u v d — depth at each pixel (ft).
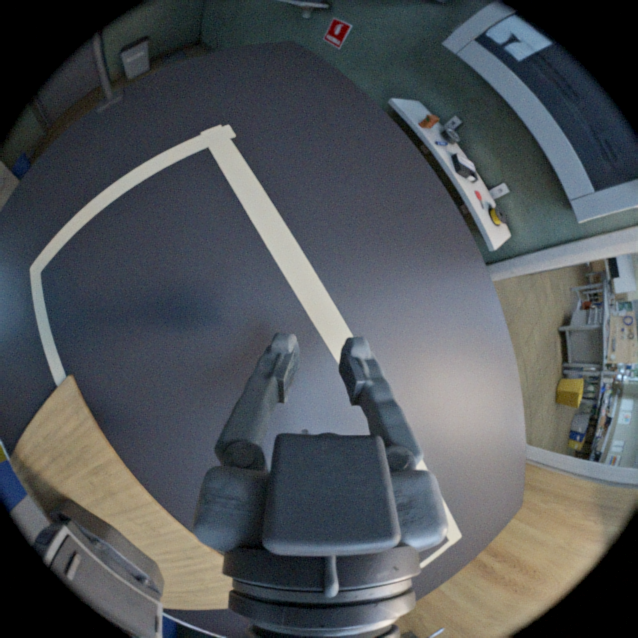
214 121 0.733
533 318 5.607
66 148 0.440
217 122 0.738
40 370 0.463
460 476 1.013
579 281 8.584
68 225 0.531
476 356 1.043
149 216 0.667
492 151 1.244
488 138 1.186
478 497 1.082
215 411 0.714
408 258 0.943
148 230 0.667
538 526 1.133
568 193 0.673
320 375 0.819
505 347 1.130
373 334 0.880
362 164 0.914
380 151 0.949
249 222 0.773
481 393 1.053
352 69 1.611
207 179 0.731
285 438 0.202
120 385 0.616
